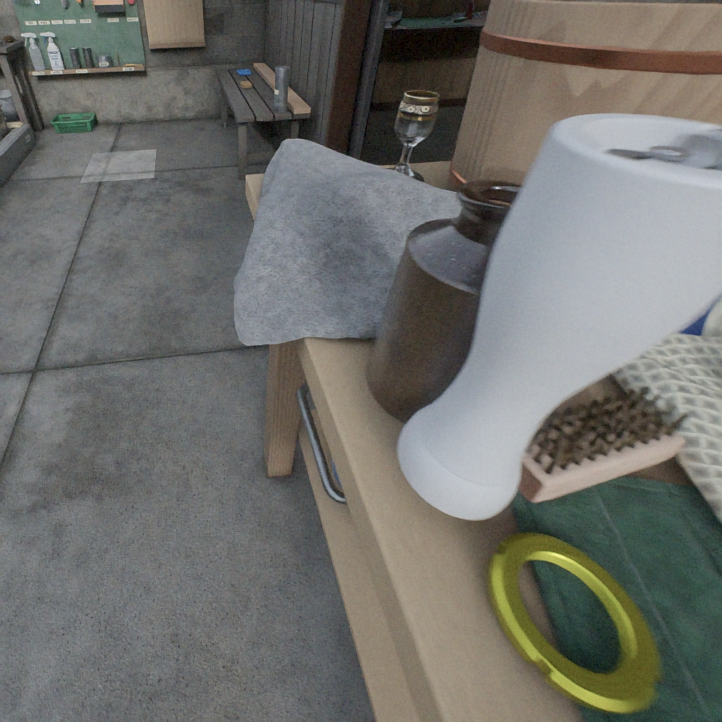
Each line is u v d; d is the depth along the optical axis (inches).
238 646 28.42
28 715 25.98
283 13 99.25
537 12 11.91
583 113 11.99
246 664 27.67
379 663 22.25
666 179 3.30
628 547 7.36
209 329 53.83
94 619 29.79
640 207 3.49
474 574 7.21
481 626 6.64
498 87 13.83
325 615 29.68
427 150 104.86
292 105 81.29
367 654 22.56
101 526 34.82
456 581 7.13
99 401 45.08
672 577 6.99
